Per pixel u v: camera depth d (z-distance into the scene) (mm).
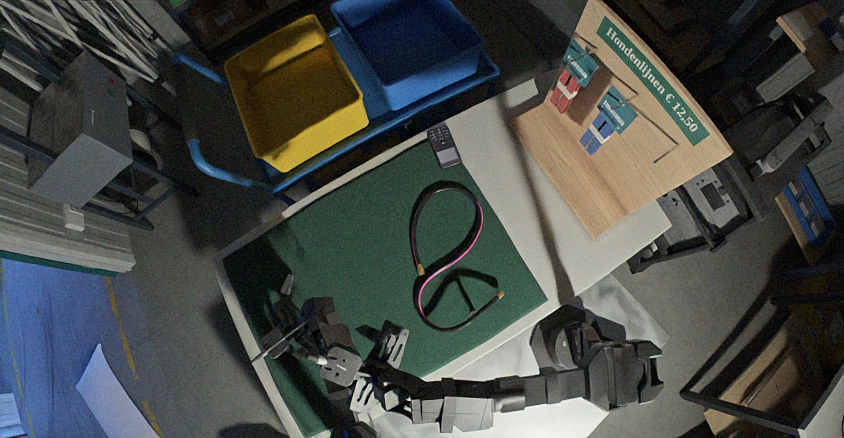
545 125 891
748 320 1515
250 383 1441
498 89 1772
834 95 767
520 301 809
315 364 773
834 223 1414
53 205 1069
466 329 795
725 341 1494
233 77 867
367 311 802
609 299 901
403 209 855
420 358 780
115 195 1576
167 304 1510
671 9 1739
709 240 909
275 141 936
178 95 670
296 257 827
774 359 1315
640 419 1420
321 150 922
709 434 1391
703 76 1843
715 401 1183
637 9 1753
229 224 1604
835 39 854
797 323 1352
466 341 789
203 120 1738
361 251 832
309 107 959
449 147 877
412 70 987
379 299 808
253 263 822
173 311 1503
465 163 883
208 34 1660
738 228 845
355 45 849
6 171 809
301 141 828
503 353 871
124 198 1635
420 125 1489
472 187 868
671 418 1417
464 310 805
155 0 1463
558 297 813
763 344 1485
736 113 1573
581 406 840
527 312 804
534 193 868
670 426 1408
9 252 831
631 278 1564
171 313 1500
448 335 792
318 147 899
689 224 1066
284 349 593
